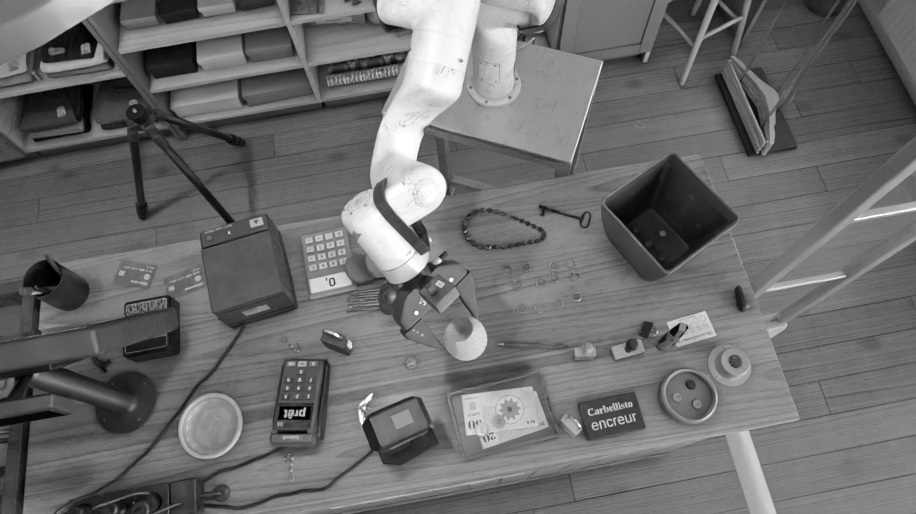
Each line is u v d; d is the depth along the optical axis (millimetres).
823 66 2606
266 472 1192
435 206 897
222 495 1174
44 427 1241
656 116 2544
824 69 2600
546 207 1374
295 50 2338
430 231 1372
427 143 2538
